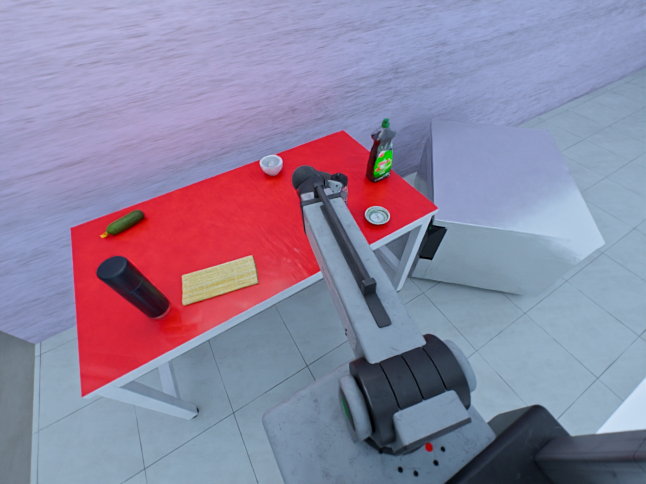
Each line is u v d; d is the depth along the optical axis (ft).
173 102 3.616
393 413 1.143
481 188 4.613
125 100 3.344
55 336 5.134
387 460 1.511
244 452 4.035
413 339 1.341
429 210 3.715
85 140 3.404
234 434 4.169
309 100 4.608
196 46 3.348
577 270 5.779
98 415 4.352
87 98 3.153
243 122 4.279
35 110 2.999
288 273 3.158
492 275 4.967
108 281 2.226
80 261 3.314
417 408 1.152
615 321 5.109
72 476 3.907
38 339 5.013
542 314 5.216
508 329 5.056
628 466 1.014
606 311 5.228
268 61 3.878
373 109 5.456
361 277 1.491
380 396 1.160
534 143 5.356
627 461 1.010
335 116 5.098
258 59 3.795
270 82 4.084
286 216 3.697
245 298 2.978
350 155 4.489
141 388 3.062
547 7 6.070
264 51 3.767
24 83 2.825
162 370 4.050
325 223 1.880
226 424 4.248
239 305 2.930
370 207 3.662
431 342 1.326
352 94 4.967
